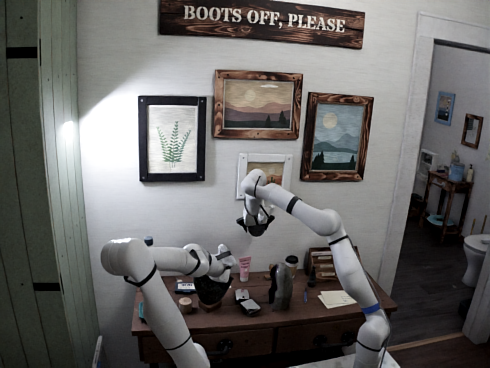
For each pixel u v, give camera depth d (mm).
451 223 4346
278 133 1737
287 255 1960
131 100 1577
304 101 1739
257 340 1567
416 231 4570
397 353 2492
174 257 1043
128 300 1848
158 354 1487
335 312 1638
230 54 1609
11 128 1063
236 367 2067
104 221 1705
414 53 1765
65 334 1297
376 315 1279
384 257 2079
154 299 915
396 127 1879
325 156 1832
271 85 1677
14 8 963
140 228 1752
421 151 4982
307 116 1745
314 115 1748
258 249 1914
